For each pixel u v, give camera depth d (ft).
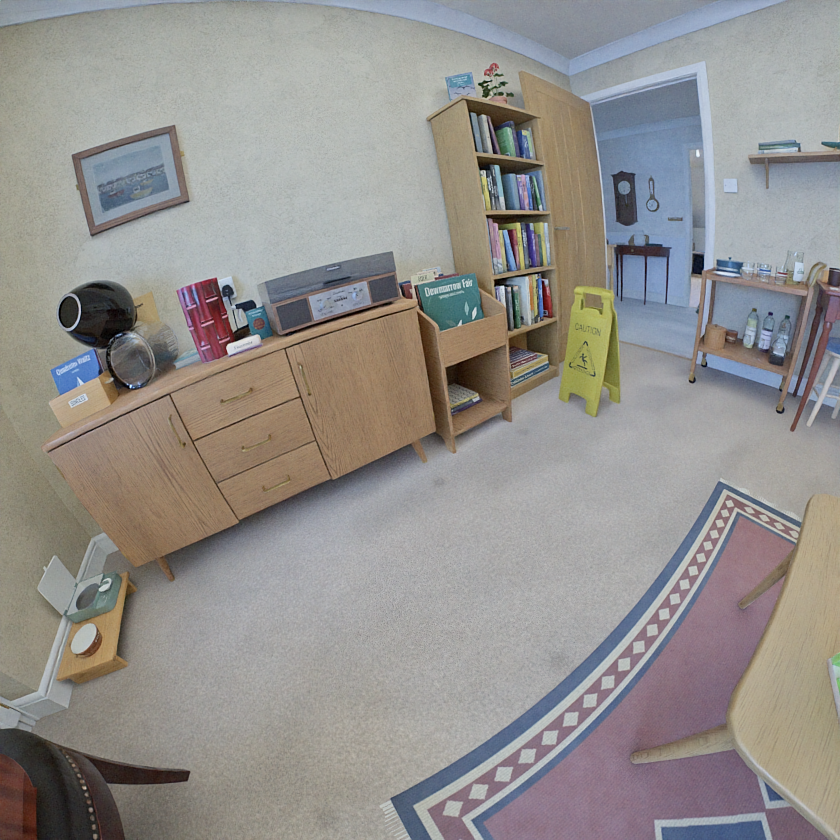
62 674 1.604
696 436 3.923
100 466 2.288
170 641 2.409
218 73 2.452
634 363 6.514
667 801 0.856
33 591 1.896
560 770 1.252
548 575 2.771
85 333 2.220
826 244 2.703
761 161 2.955
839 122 1.733
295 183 3.649
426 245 5.024
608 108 7.132
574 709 1.610
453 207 4.720
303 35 2.690
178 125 2.524
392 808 1.198
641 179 9.506
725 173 3.715
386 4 2.847
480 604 2.661
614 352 4.794
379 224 4.496
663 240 10.027
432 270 4.730
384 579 3.092
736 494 2.789
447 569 3.090
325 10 2.614
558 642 2.149
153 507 2.709
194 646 2.390
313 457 3.597
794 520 2.144
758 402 4.163
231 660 2.289
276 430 3.261
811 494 2.289
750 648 1.425
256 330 3.261
